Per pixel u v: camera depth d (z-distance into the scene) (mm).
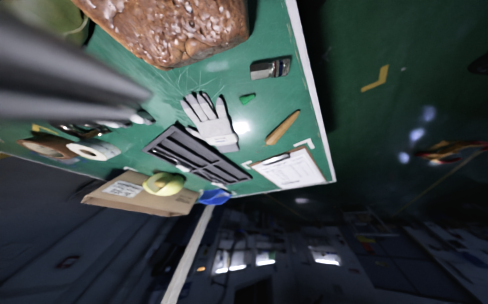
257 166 382
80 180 1477
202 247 1809
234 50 153
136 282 1322
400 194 2141
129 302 1338
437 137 1037
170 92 202
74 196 1261
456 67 641
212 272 2217
